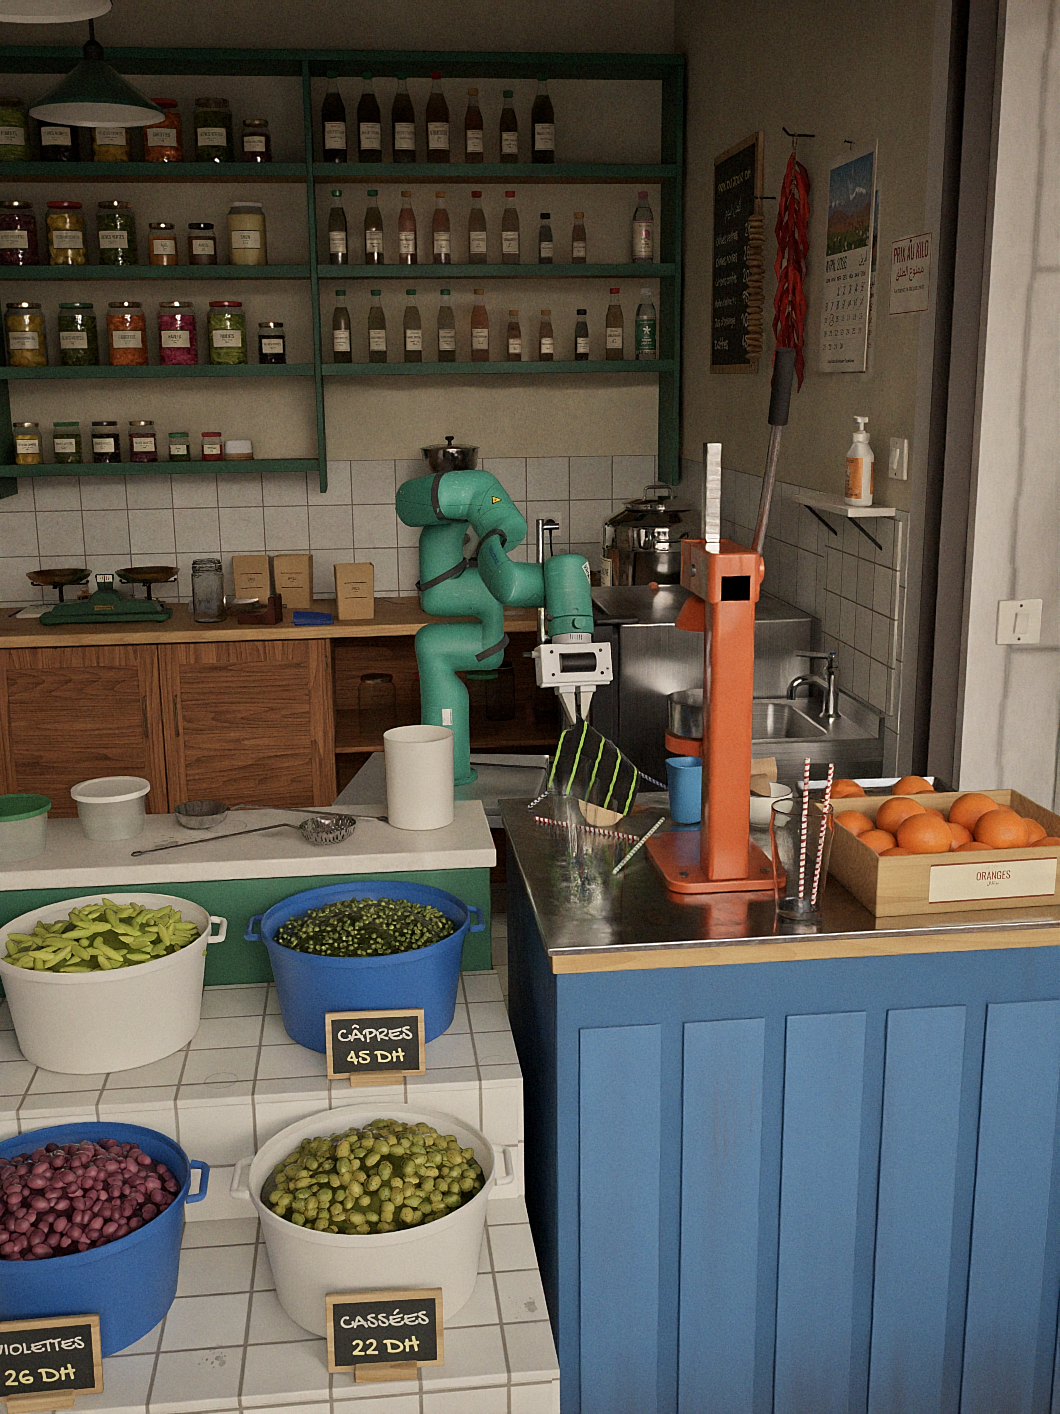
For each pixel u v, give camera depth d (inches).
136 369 173.43
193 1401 61.15
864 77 115.03
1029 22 90.30
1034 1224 78.56
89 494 185.27
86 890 84.15
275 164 170.00
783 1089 75.20
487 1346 64.36
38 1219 63.50
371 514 189.92
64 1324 60.72
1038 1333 80.50
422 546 105.53
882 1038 75.18
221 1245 72.13
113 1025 74.30
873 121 113.41
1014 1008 75.40
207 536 188.16
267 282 181.99
